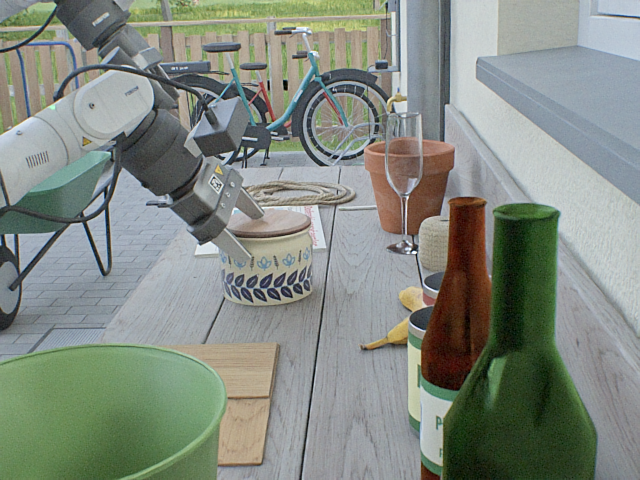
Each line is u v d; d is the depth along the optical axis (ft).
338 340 3.270
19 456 1.927
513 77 3.431
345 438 2.550
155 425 1.971
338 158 19.444
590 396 2.303
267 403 2.758
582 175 2.763
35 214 2.878
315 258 4.290
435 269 3.999
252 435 2.560
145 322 3.519
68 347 1.969
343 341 3.259
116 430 1.999
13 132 2.932
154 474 1.470
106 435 2.001
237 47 18.548
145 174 3.308
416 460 2.417
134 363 1.964
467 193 5.057
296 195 5.642
